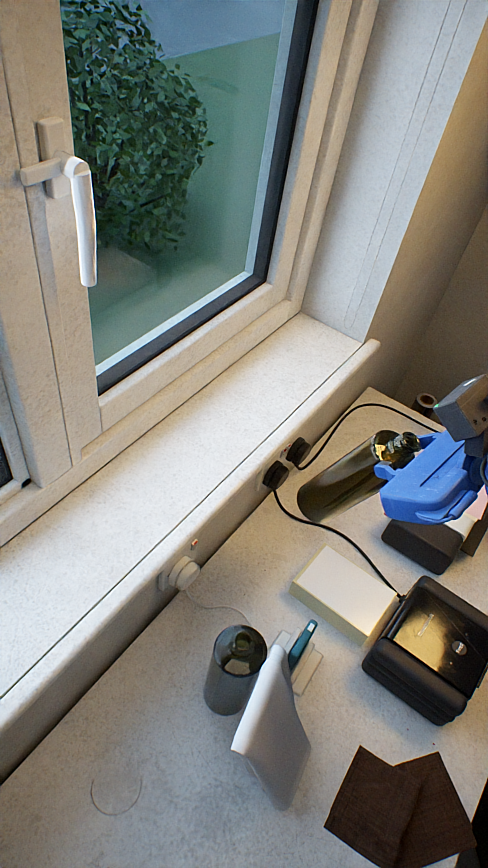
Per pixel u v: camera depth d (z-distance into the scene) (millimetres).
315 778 824
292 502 1142
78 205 507
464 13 741
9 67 417
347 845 776
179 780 799
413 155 882
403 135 873
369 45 827
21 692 640
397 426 1328
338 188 985
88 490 830
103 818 758
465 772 857
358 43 801
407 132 867
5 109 432
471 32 749
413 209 932
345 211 1003
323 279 1115
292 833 776
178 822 766
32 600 711
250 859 751
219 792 796
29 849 726
